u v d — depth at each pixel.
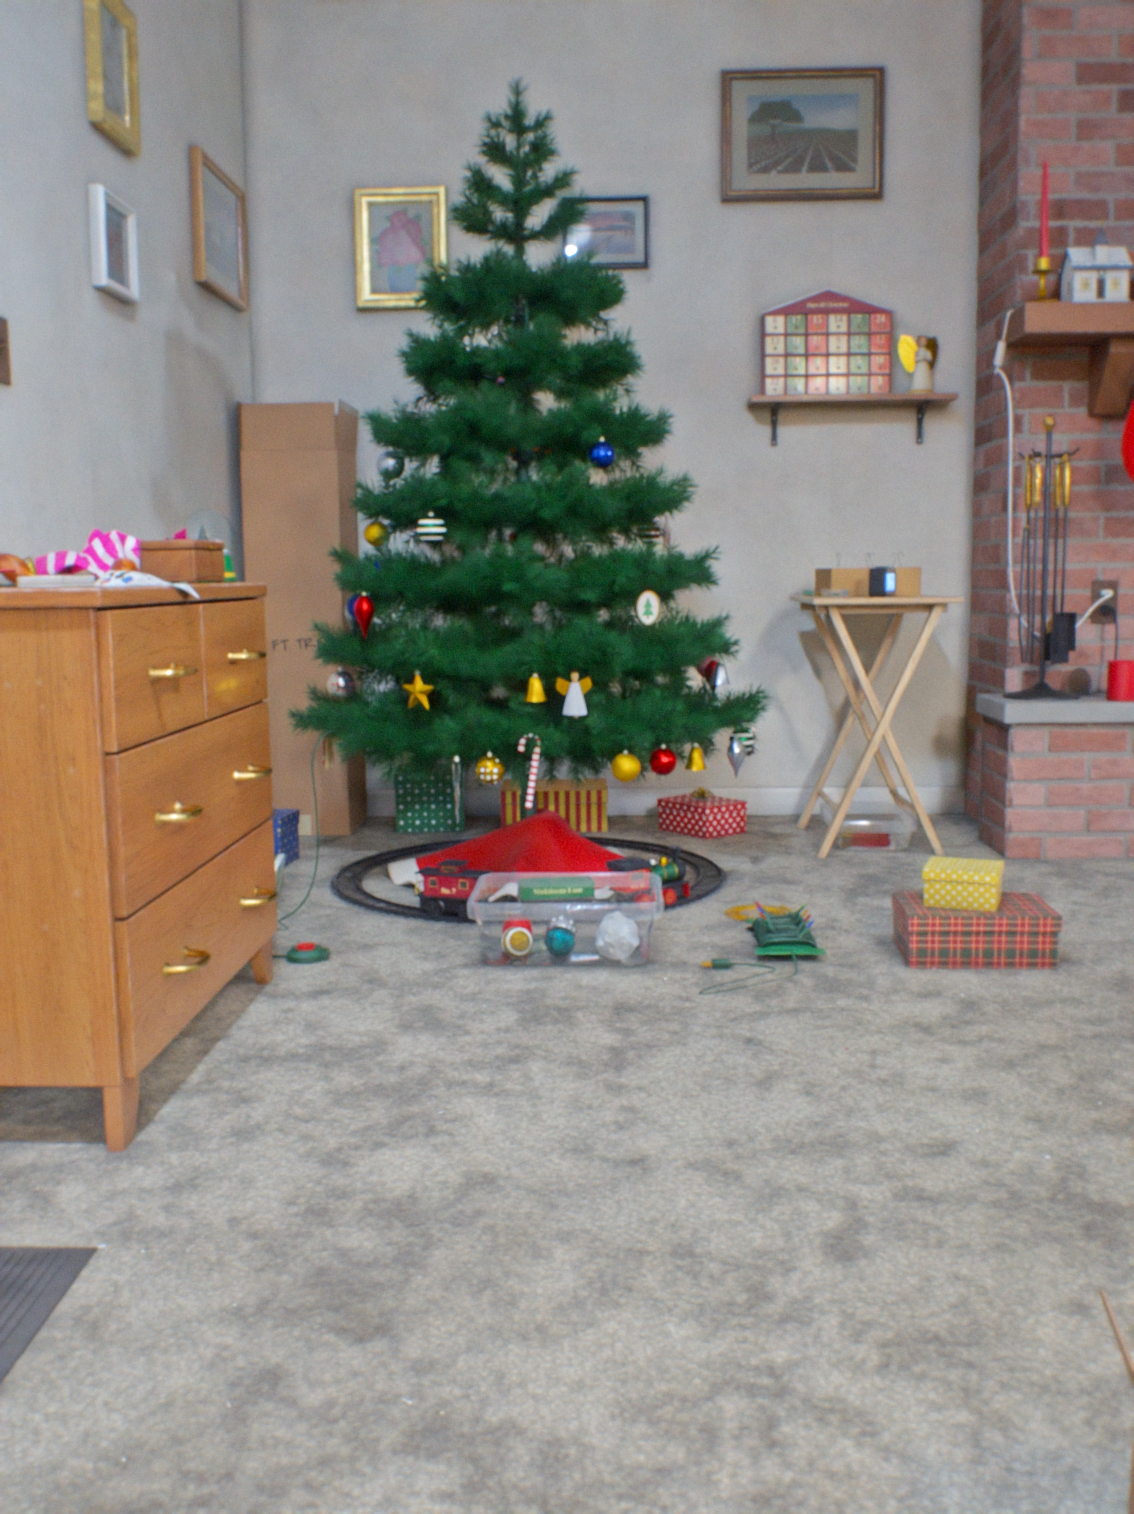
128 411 3.002
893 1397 1.206
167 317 3.263
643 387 3.991
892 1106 1.869
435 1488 1.094
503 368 2.979
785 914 2.913
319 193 3.956
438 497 2.877
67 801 1.691
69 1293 1.401
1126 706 3.361
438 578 3.112
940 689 4.070
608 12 3.856
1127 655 3.620
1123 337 3.374
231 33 3.801
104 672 1.681
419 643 2.882
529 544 2.920
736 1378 1.241
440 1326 1.334
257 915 2.343
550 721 3.114
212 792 2.091
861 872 3.323
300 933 2.817
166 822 1.840
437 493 2.942
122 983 1.734
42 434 2.552
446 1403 1.208
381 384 4.021
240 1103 1.908
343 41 3.897
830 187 3.882
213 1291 1.404
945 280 3.915
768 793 4.124
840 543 4.026
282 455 3.759
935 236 3.900
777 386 3.891
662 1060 2.061
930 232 3.899
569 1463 1.123
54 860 1.701
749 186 3.891
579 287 3.015
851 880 3.236
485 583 2.867
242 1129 1.818
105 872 1.701
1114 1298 1.365
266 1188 1.642
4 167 2.389
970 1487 1.084
